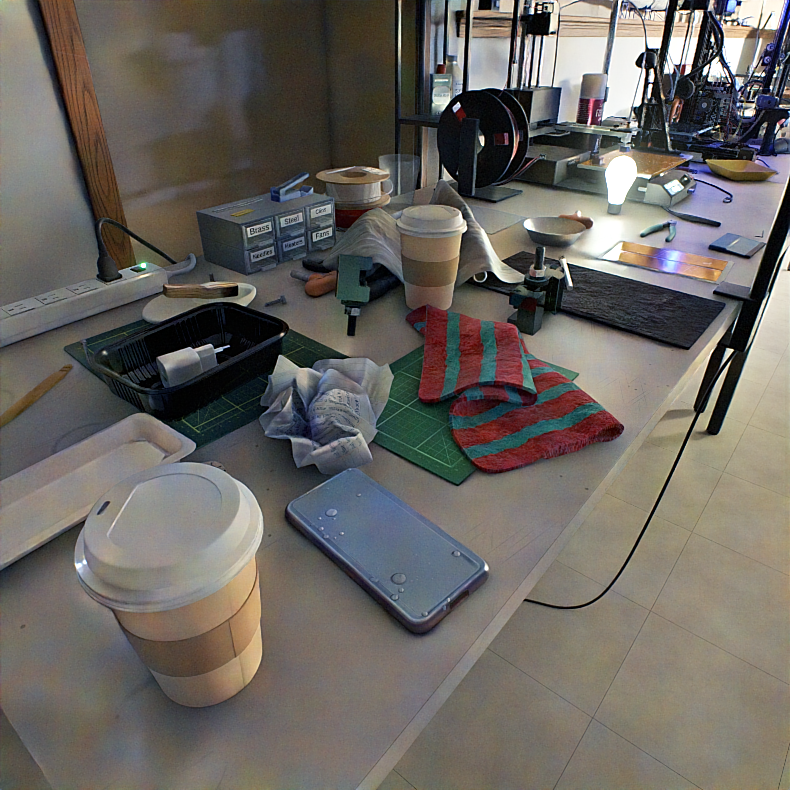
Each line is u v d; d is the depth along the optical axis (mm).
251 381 627
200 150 1547
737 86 2377
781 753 999
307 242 968
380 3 1557
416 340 713
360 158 1836
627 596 1289
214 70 1496
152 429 530
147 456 513
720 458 1701
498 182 1429
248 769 301
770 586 1308
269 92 1647
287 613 383
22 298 1015
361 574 397
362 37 1640
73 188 1017
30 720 320
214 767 301
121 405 591
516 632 1214
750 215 1198
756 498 1556
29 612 381
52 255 1029
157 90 1402
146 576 255
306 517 443
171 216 1551
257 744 311
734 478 1625
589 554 1394
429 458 516
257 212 901
